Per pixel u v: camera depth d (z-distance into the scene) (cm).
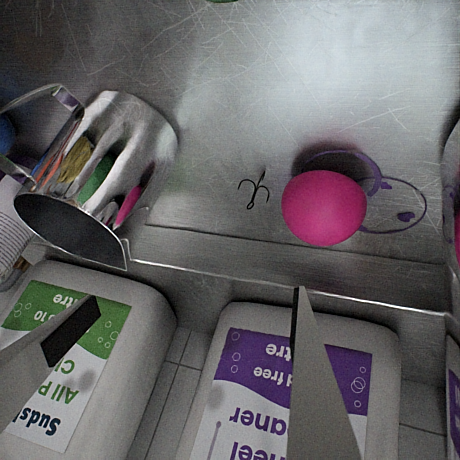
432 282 32.7
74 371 38.3
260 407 32.5
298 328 10.6
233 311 39.4
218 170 32.1
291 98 24.2
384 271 34.2
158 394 51.3
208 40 22.7
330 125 25.0
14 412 11.2
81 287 43.9
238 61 23.2
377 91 22.1
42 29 25.6
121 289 43.4
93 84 28.3
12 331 41.4
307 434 7.0
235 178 32.3
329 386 8.1
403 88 21.5
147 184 26.4
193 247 40.1
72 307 14.3
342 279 34.5
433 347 36.3
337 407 7.5
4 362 11.1
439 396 44.7
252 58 22.8
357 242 34.6
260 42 21.8
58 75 28.6
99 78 27.6
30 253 48.6
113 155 24.6
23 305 43.2
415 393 45.4
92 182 23.4
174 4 21.5
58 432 35.2
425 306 31.5
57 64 27.7
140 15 22.6
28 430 35.4
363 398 30.9
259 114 26.0
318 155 27.4
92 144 24.5
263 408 32.3
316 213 25.8
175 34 23.0
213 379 35.6
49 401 36.8
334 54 21.1
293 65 22.4
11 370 11.2
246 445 31.0
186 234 41.4
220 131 28.4
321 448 6.7
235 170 31.5
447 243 18.8
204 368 37.7
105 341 40.0
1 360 11.2
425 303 31.7
